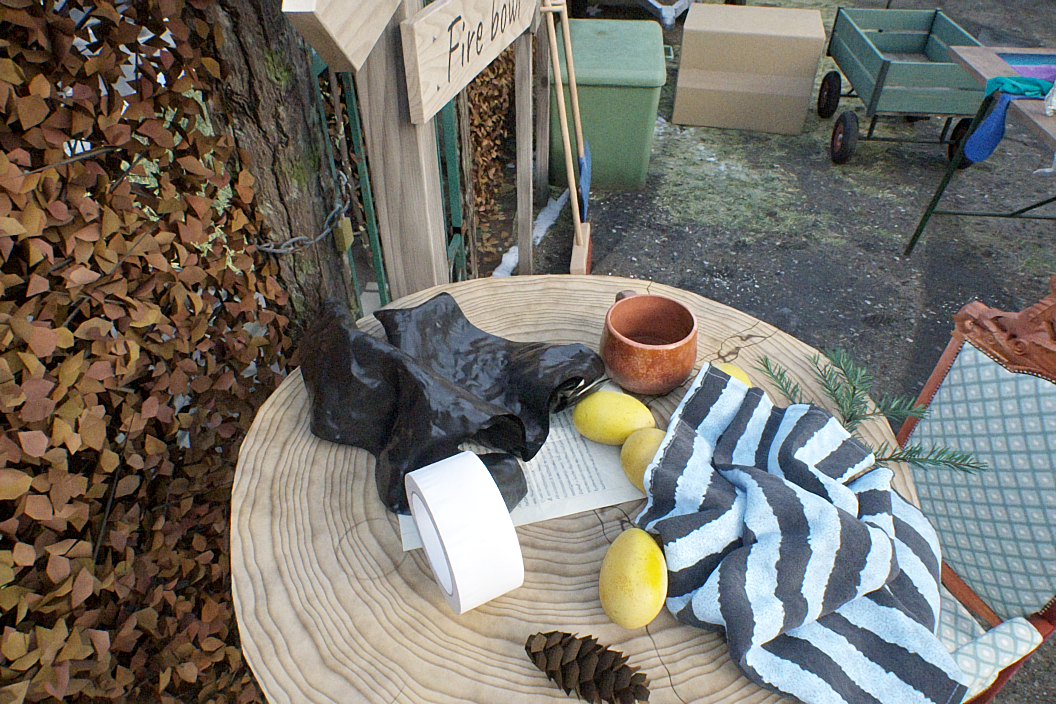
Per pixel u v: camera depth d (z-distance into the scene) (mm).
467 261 2523
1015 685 1508
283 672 490
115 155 890
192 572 1133
